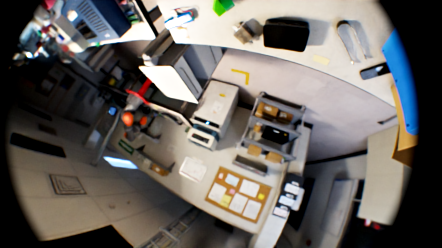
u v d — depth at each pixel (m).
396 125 0.793
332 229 1.547
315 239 1.813
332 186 2.175
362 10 0.119
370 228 0.828
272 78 1.530
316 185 2.834
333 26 0.191
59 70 2.872
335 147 2.142
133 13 0.387
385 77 0.182
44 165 1.132
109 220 1.226
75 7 0.294
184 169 2.181
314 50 0.274
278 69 1.351
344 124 1.465
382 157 0.928
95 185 1.727
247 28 0.310
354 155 1.850
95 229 0.944
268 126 1.724
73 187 1.269
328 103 1.348
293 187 1.561
